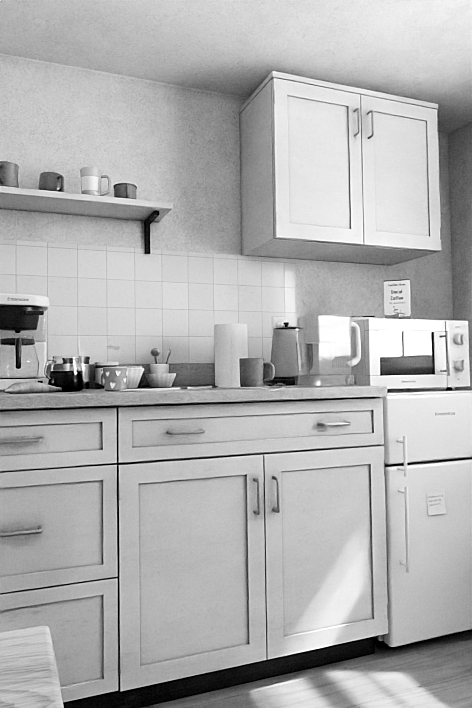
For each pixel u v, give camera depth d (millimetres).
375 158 2266
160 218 2207
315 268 2521
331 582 1804
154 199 2264
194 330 2299
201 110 2352
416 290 2720
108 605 1544
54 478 1505
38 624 1483
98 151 2189
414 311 2711
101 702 1604
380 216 2264
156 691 1662
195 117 2341
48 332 2092
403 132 2321
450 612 1983
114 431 1568
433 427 1986
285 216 2100
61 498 1516
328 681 1770
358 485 1854
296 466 1766
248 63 2163
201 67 2186
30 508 1486
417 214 2332
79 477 1529
